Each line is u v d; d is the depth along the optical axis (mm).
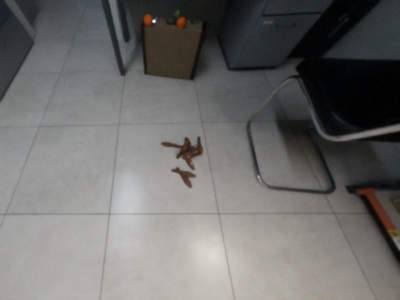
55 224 807
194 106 1122
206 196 838
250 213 793
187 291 666
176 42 993
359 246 711
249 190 843
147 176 902
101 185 889
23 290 691
